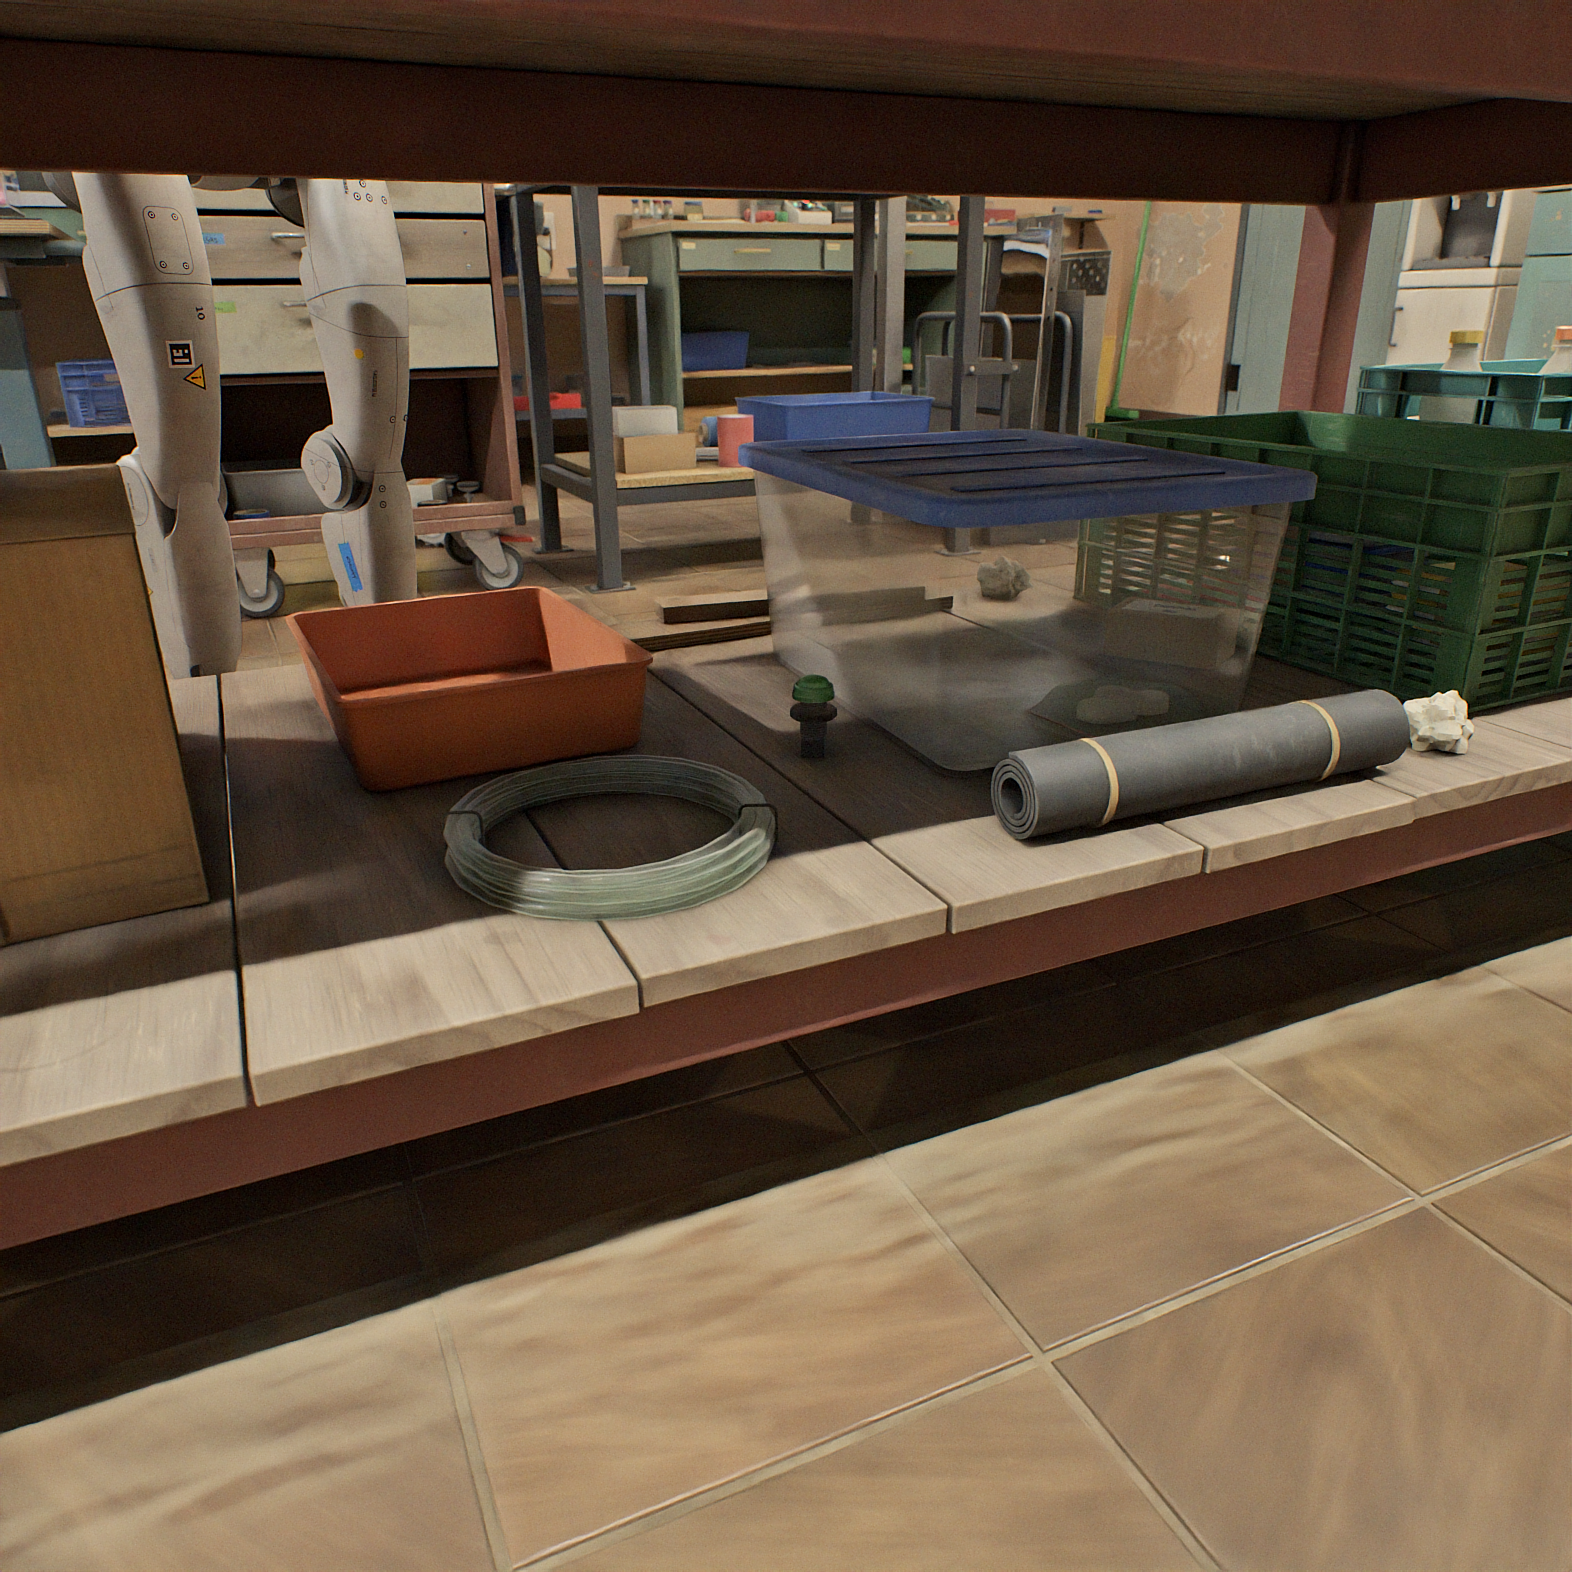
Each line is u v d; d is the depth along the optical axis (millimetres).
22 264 2199
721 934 672
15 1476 587
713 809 839
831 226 3979
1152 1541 549
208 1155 574
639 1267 710
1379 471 1039
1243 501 854
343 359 1319
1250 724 825
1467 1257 709
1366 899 1134
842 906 701
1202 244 4705
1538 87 691
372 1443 602
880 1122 834
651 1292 692
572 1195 768
